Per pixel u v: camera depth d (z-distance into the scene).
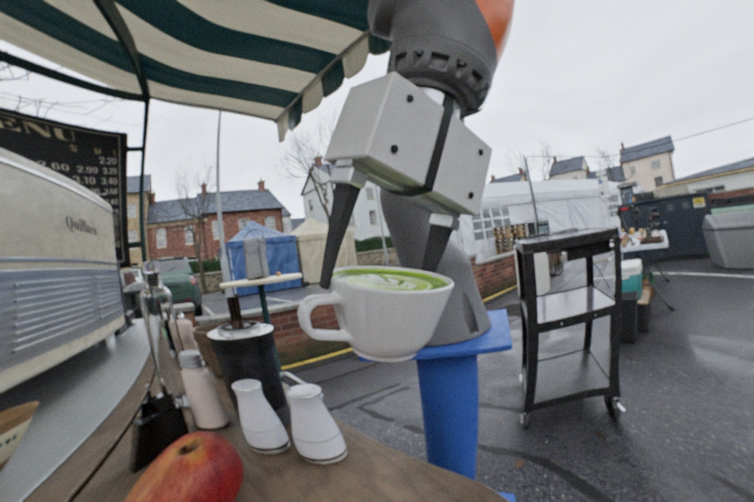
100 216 0.697
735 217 3.531
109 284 0.699
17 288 0.414
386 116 0.213
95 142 1.157
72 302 0.508
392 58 0.257
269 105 1.689
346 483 0.212
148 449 0.250
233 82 1.375
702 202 4.206
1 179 0.434
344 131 0.238
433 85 0.246
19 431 0.316
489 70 0.249
